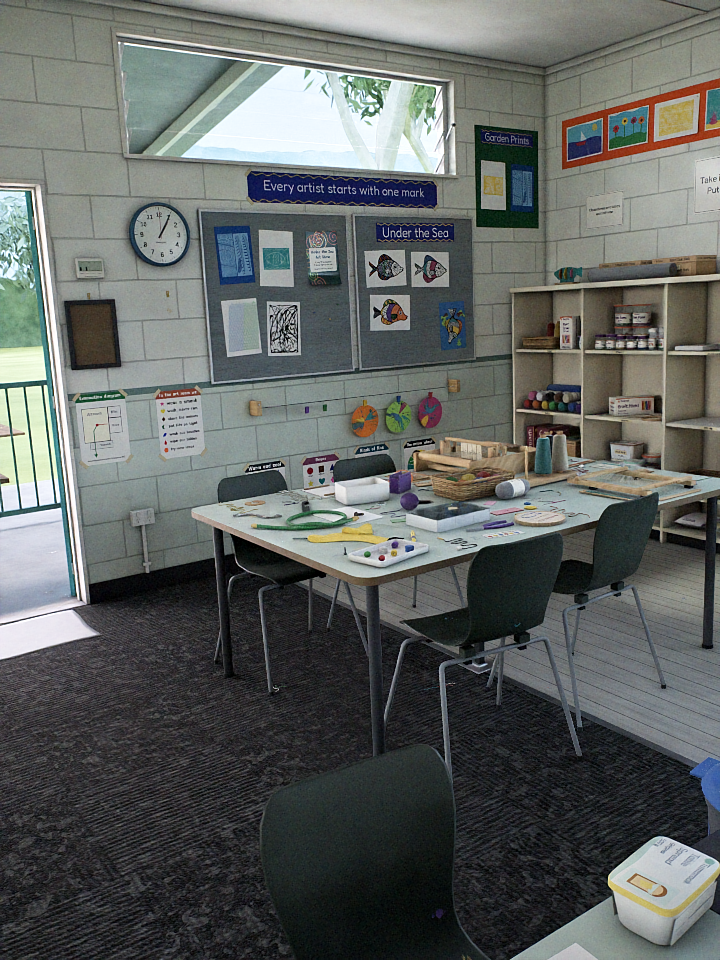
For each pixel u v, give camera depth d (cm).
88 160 408.7
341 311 498.2
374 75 498.7
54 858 229.2
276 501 336.4
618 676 323.7
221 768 271.0
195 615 411.9
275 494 349.7
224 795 255.6
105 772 271.8
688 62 480.6
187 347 449.0
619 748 271.8
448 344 546.7
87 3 399.3
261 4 422.3
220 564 330.6
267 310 471.0
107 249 419.1
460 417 562.2
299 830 126.5
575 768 261.3
